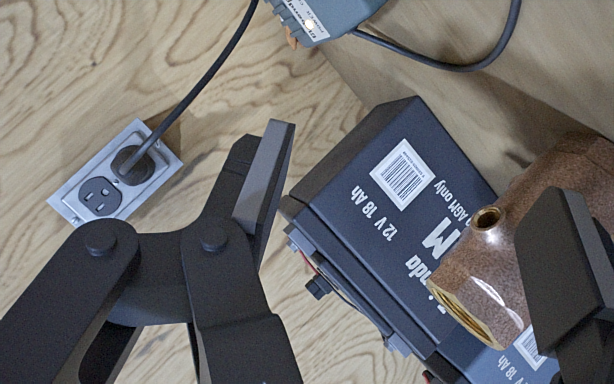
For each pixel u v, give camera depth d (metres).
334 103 0.474
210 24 0.432
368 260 0.365
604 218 0.227
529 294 0.112
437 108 0.357
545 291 0.106
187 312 0.087
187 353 0.465
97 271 0.073
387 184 0.362
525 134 0.291
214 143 0.447
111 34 0.411
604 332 0.088
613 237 0.301
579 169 0.232
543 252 0.110
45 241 0.417
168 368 0.462
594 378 0.080
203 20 0.430
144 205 0.437
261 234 0.090
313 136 0.472
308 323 0.497
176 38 0.426
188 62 0.431
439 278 0.239
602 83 0.213
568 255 0.100
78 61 0.407
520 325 0.225
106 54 0.412
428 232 0.375
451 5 0.254
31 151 0.405
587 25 0.196
